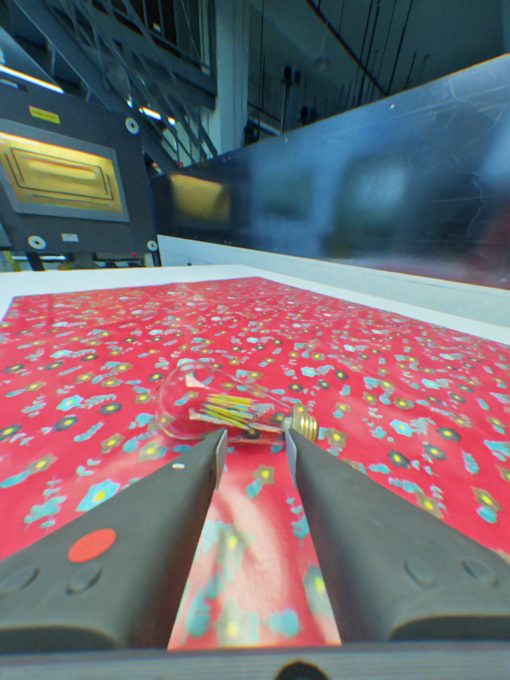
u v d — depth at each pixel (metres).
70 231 2.018
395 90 6.064
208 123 3.863
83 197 2.069
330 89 5.253
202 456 0.087
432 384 0.272
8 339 0.297
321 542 0.060
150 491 0.063
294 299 0.591
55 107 1.702
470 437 0.196
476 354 0.359
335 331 0.405
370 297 0.679
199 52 3.250
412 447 0.185
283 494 0.144
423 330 0.444
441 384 0.273
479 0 3.786
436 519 0.053
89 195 2.091
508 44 4.040
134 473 0.150
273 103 6.758
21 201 1.839
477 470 0.171
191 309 0.455
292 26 3.969
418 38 4.523
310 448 0.095
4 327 0.328
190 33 3.061
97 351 0.286
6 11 2.090
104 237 2.195
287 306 0.528
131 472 0.150
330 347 0.335
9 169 1.740
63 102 1.718
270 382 0.249
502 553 0.125
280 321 0.433
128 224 2.283
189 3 2.994
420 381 0.276
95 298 0.477
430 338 0.408
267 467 0.160
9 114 1.584
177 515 0.056
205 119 3.893
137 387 0.228
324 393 0.241
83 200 2.077
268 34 3.955
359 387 0.253
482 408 0.238
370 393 0.244
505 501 0.151
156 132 5.056
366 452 0.177
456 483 0.160
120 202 2.261
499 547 0.128
